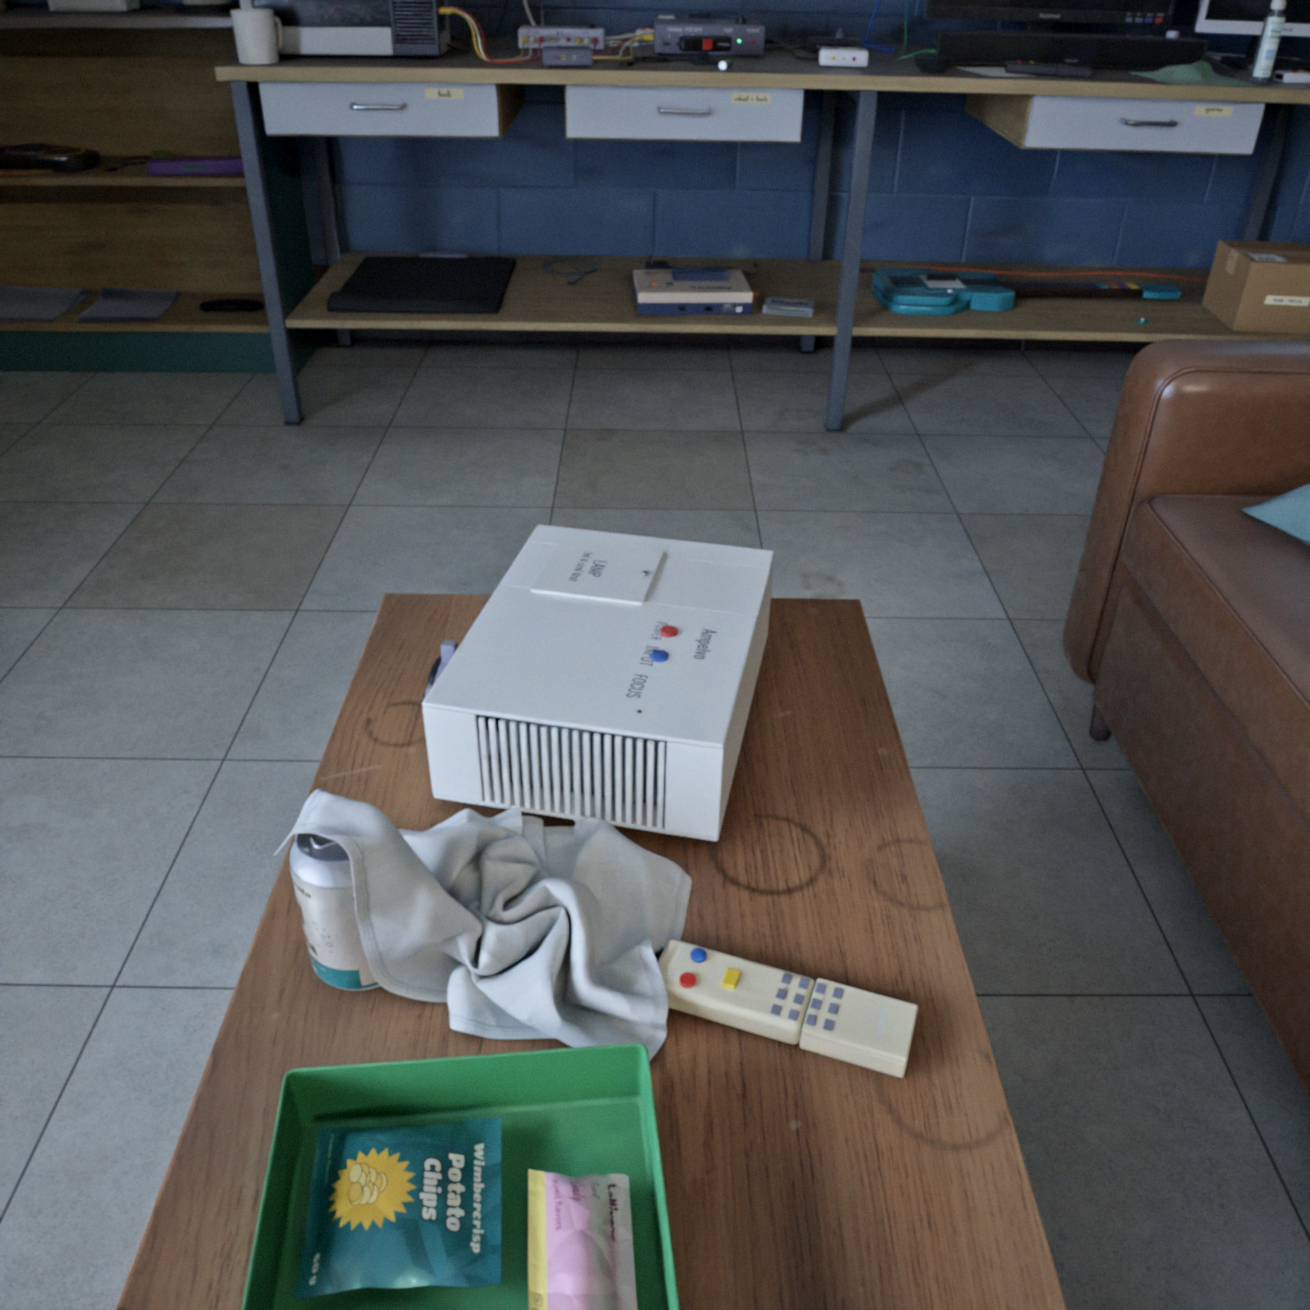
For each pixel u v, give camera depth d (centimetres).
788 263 291.3
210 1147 64.1
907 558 211.4
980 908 138.0
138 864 141.7
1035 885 141.4
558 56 218.7
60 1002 123.8
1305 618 110.4
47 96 274.0
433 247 295.8
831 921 79.4
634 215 291.6
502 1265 58.6
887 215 291.8
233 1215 60.8
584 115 225.1
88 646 182.4
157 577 201.1
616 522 221.5
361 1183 59.0
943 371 296.4
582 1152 64.1
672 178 286.8
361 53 226.3
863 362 301.0
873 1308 57.3
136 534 214.4
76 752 159.9
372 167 284.9
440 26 226.7
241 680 175.3
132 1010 123.1
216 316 283.5
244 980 74.1
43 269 296.8
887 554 212.6
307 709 169.3
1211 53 266.2
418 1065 63.5
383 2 222.3
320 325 247.4
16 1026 121.0
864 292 270.8
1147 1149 111.2
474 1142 62.6
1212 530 127.2
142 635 185.3
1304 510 123.2
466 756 84.6
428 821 87.2
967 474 243.0
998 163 284.9
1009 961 131.1
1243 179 286.8
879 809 89.3
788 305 254.8
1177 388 133.5
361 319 247.4
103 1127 111.3
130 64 270.4
